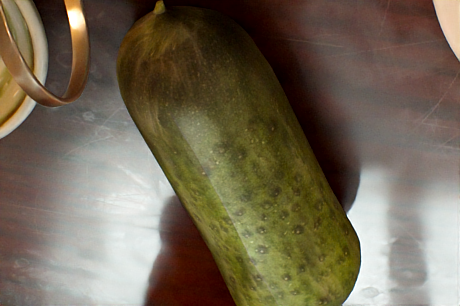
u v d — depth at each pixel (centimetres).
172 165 41.8
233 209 42.2
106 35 44.3
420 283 50.6
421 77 44.3
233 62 40.0
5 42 28.3
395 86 44.6
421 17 42.7
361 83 44.7
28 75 28.8
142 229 49.9
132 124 46.7
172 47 39.6
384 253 49.7
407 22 42.9
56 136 47.3
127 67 40.5
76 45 33.0
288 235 43.2
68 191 49.0
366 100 45.1
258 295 44.6
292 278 44.0
